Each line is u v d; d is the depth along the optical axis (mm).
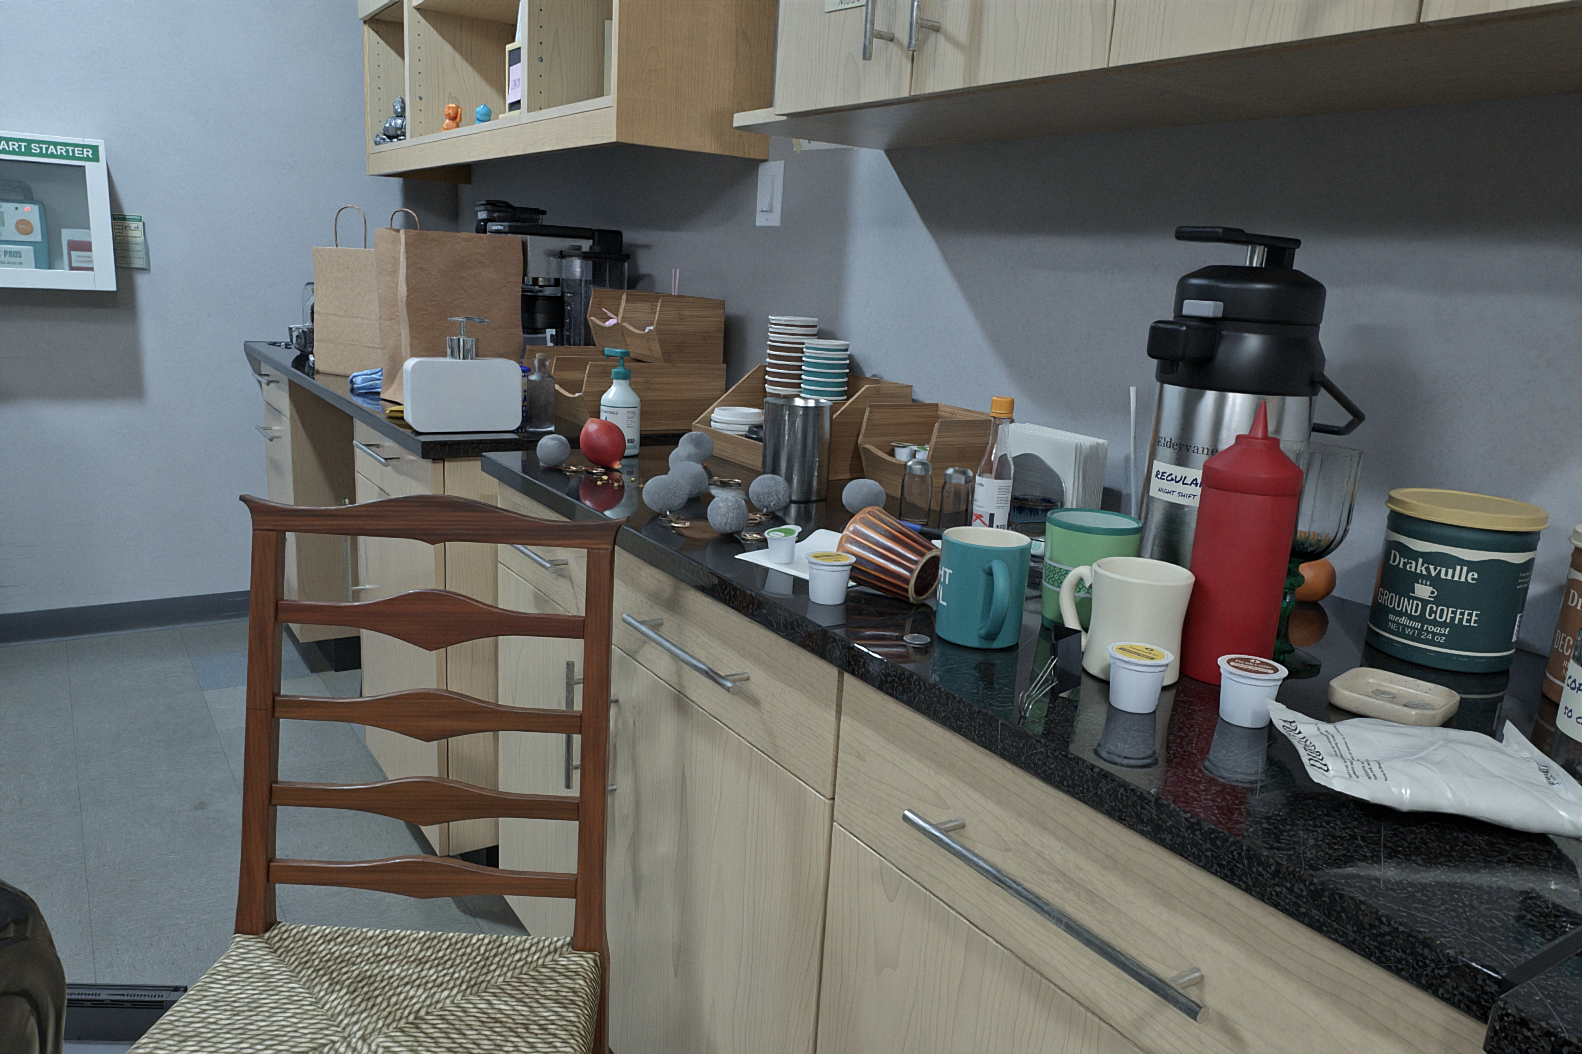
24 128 3120
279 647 1276
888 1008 1055
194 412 3508
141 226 3309
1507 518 995
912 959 1018
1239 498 929
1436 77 1017
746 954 1285
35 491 3327
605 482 1673
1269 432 1054
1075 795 804
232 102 3374
